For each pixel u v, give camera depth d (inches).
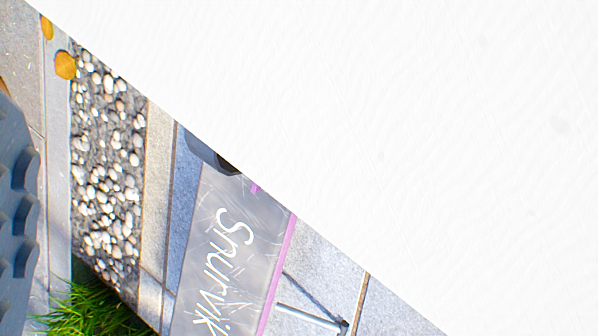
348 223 11.10
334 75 10.35
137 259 59.65
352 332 48.41
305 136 11.02
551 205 9.12
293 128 11.10
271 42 10.81
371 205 10.73
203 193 46.92
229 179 45.41
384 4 9.54
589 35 8.20
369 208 10.77
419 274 10.64
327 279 48.05
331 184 11.04
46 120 60.59
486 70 9.03
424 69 9.51
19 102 62.06
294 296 50.36
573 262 9.20
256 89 11.27
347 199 10.95
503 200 9.48
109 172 57.81
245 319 49.59
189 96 12.16
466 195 9.77
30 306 72.60
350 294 47.32
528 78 8.76
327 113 10.64
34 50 58.46
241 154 11.91
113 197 58.67
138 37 12.40
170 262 57.08
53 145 61.20
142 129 54.13
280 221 44.76
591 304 9.25
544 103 8.75
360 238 11.06
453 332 10.63
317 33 10.29
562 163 8.86
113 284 62.89
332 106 10.55
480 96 9.19
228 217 46.69
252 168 11.87
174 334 53.79
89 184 60.13
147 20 12.14
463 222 9.93
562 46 8.41
